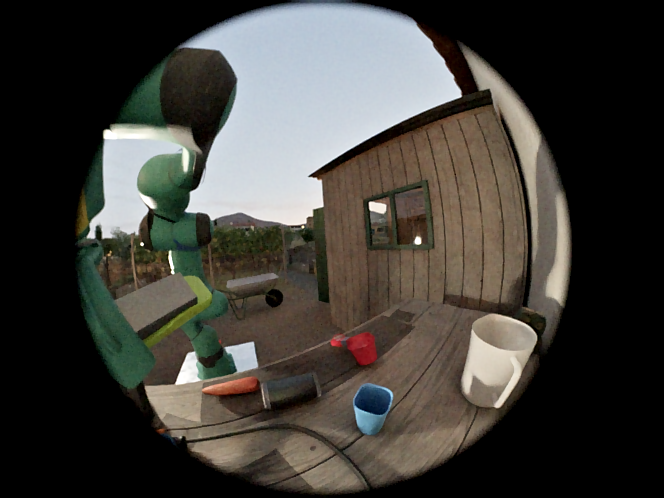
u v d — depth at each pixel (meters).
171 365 1.020
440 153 0.803
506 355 0.132
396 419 0.197
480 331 0.249
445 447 0.100
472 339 0.215
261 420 0.212
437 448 0.105
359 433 0.182
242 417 0.211
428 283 0.984
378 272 1.382
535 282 0.362
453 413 0.163
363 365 0.382
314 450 0.152
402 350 0.418
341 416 0.227
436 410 0.187
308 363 0.410
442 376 0.272
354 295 1.690
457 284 0.804
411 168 1.010
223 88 0.079
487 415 0.116
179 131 0.082
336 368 0.382
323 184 2.057
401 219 3.225
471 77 0.555
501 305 0.559
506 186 0.508
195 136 0.094
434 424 0.157
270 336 1.853
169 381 0.810
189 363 0.508
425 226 3.050
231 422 0.191
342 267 1.842
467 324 0.453
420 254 1.029
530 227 0.447
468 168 0.674
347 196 1.669
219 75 0.068
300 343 1.700
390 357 0.397
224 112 0.098
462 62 0.460
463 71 0.535
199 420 0.171
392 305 1.261
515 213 0.488
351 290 1.728
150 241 0.267
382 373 0.339
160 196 0.193
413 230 3.278
